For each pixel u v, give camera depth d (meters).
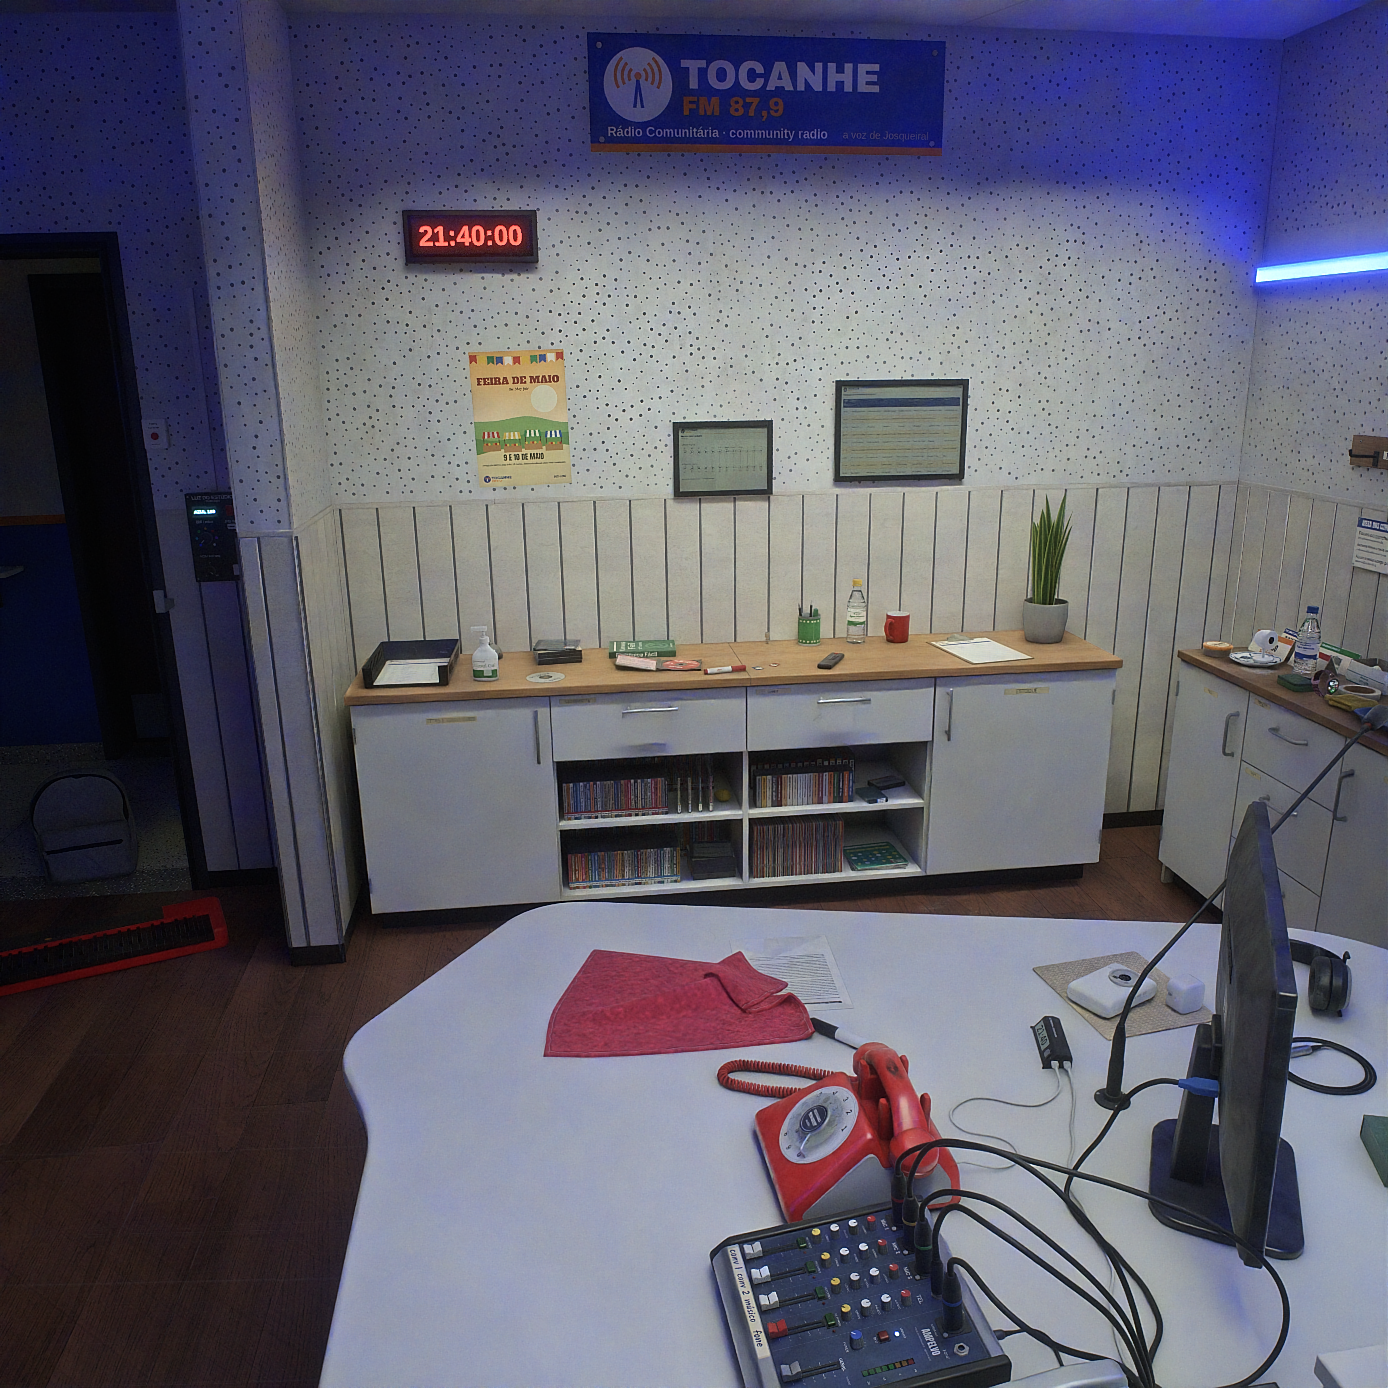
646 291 3.570
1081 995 1.740
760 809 3.666
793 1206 1.306
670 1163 1.428
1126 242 3.720
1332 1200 1.338
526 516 3.716
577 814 3.594
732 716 3.518
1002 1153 1.114
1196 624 4.140
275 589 3.092
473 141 3.383
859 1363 1.076
